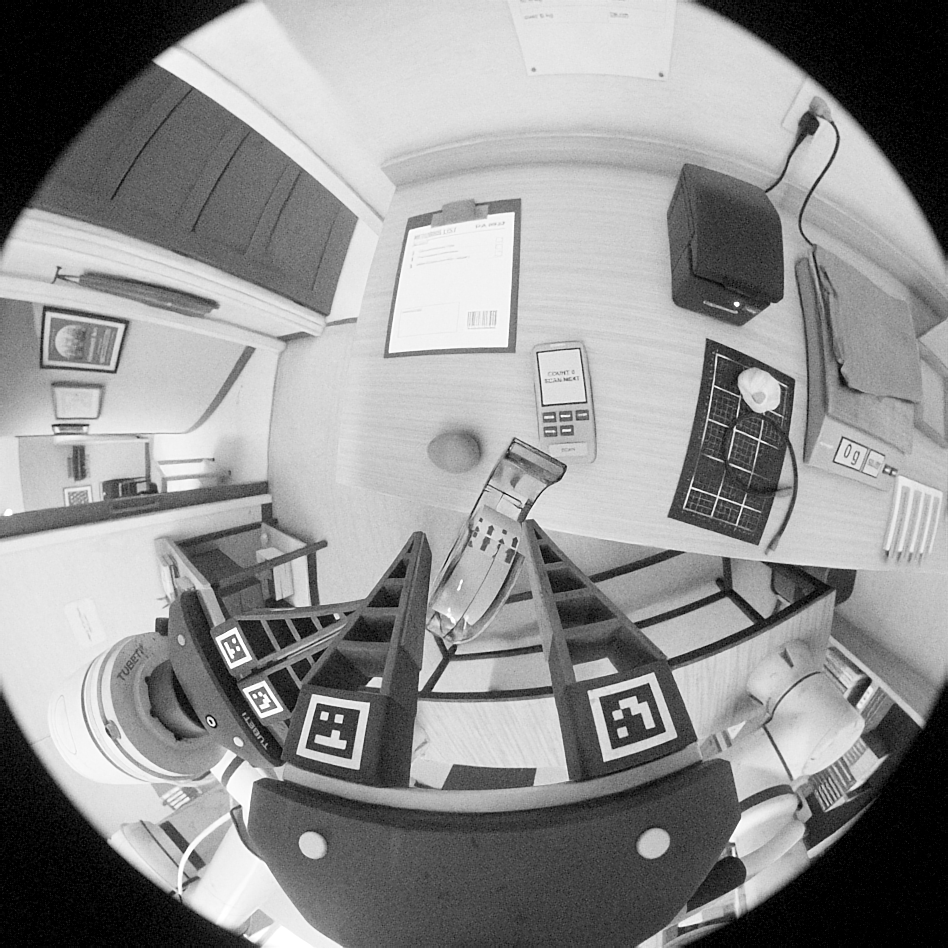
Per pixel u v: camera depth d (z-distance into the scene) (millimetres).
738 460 297
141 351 1056
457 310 408
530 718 555
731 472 296
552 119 244
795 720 187
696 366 311
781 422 266
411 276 429
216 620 99
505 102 222
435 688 1558
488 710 589
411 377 445
